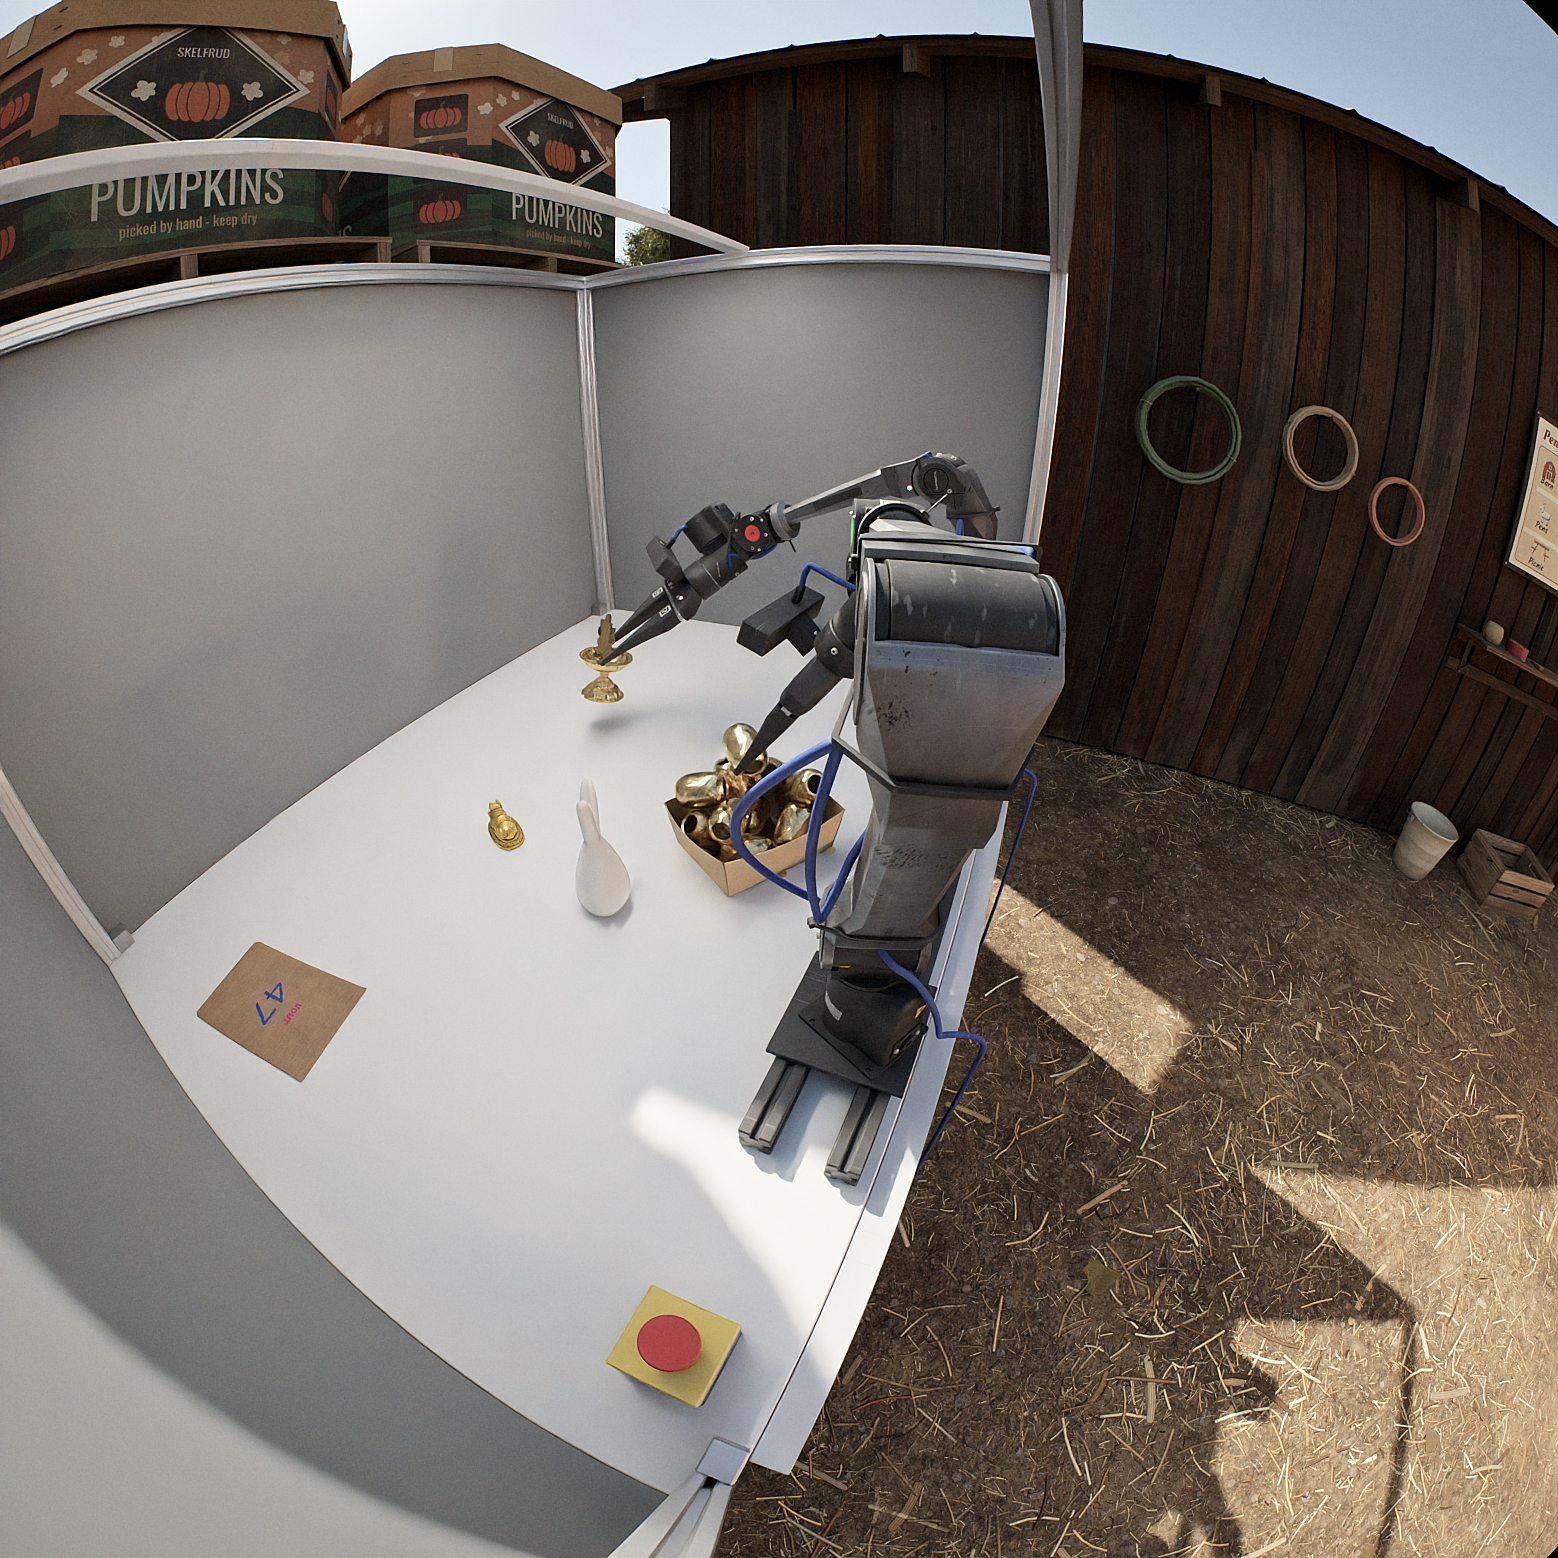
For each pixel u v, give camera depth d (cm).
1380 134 49.7
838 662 56.4
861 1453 65.2
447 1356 30.8
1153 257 132.0
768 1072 51.2
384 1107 48.2
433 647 108.1
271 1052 50.6
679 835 77.3
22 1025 15.6
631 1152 47.4
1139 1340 74.6
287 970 59.8
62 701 46.6
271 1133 43.4
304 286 56.5
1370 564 150.4
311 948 63.1
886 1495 58.0
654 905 71.7
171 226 48.1
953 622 23.0
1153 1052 129.0
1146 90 91.9
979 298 84.0
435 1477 12.0
